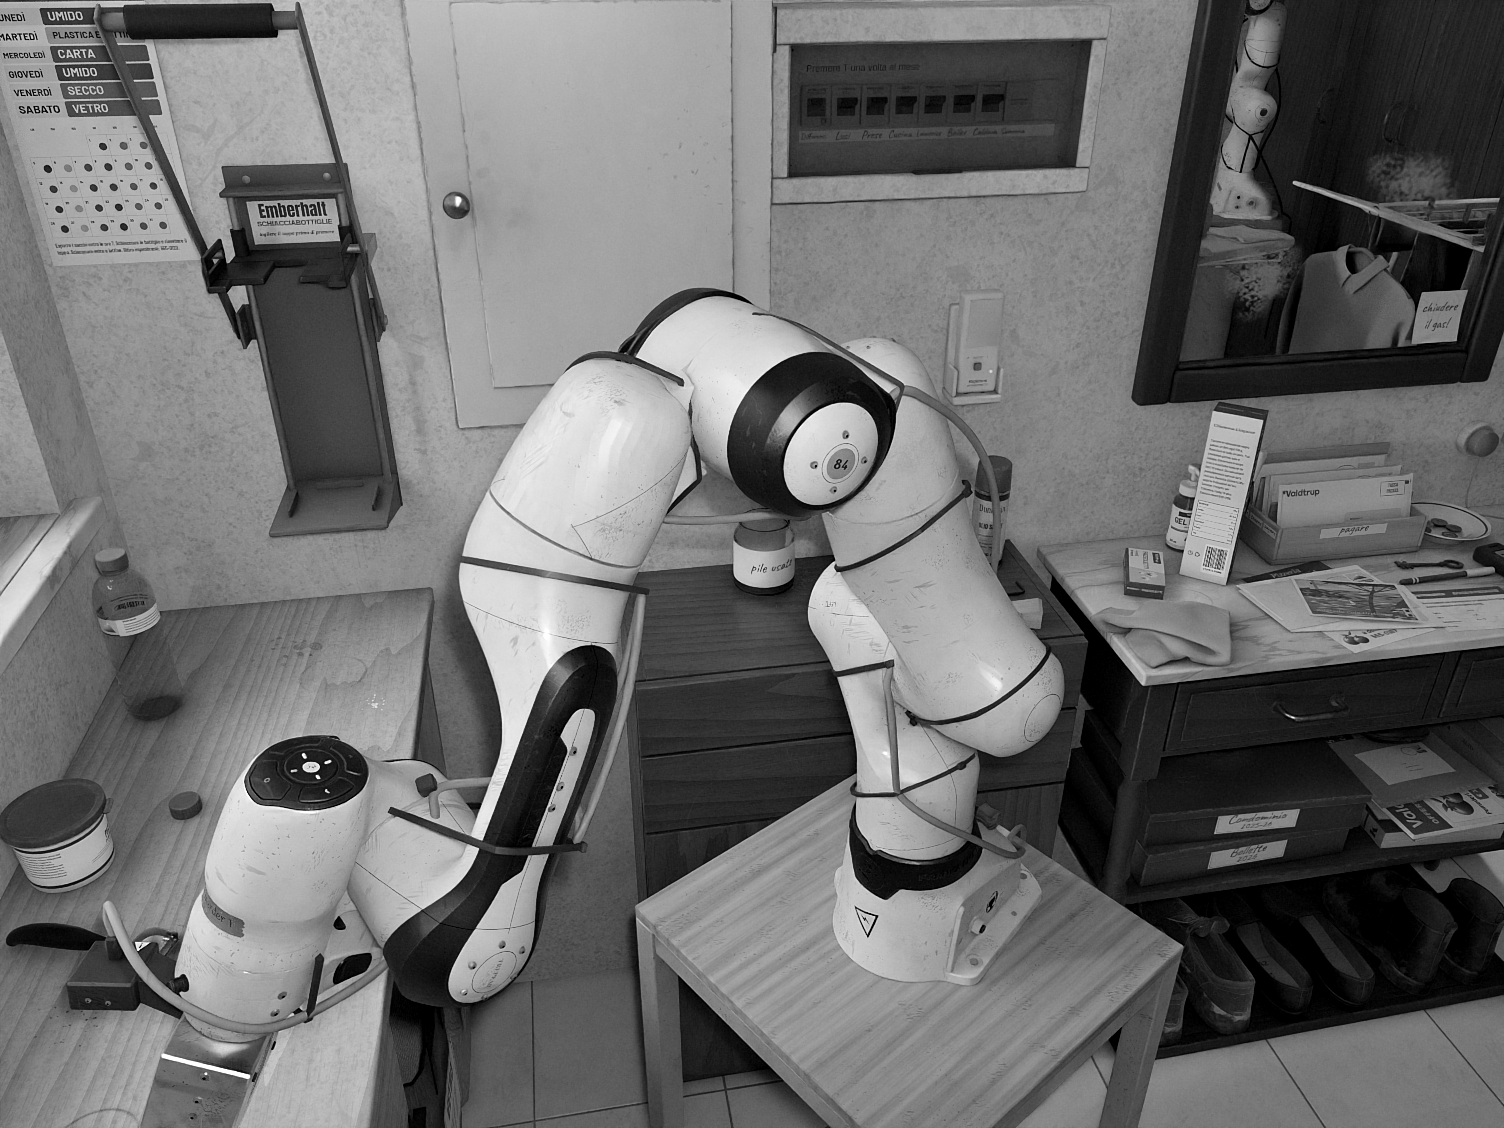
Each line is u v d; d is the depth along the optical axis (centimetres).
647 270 129.3
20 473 130.9
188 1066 73.6
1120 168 153.6
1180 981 192.7
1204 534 167.1
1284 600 164.0
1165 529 183.3
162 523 152.8
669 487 72.8
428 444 154.3
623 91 119.9
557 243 126.1
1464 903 208.3
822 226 150.0
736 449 70.0
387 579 162.7
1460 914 201.1
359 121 134.1
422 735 172.5
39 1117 91.9
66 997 102.1
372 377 145.2
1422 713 165.3
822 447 68.7
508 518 70.7
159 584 156.8
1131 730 159.5
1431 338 173.0
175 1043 74.3
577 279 128.4
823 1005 107.6
